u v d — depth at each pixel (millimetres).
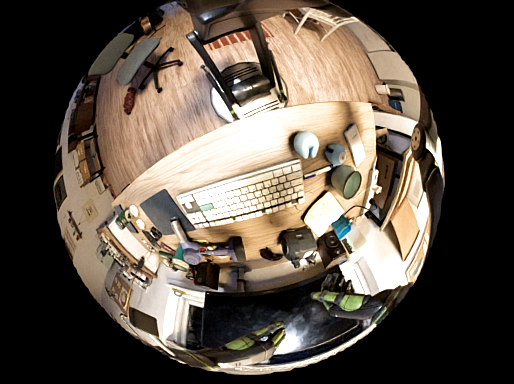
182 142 949
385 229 298
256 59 645
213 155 281
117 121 690
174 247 458
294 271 465
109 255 472
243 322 163
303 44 495
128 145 874
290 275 452
